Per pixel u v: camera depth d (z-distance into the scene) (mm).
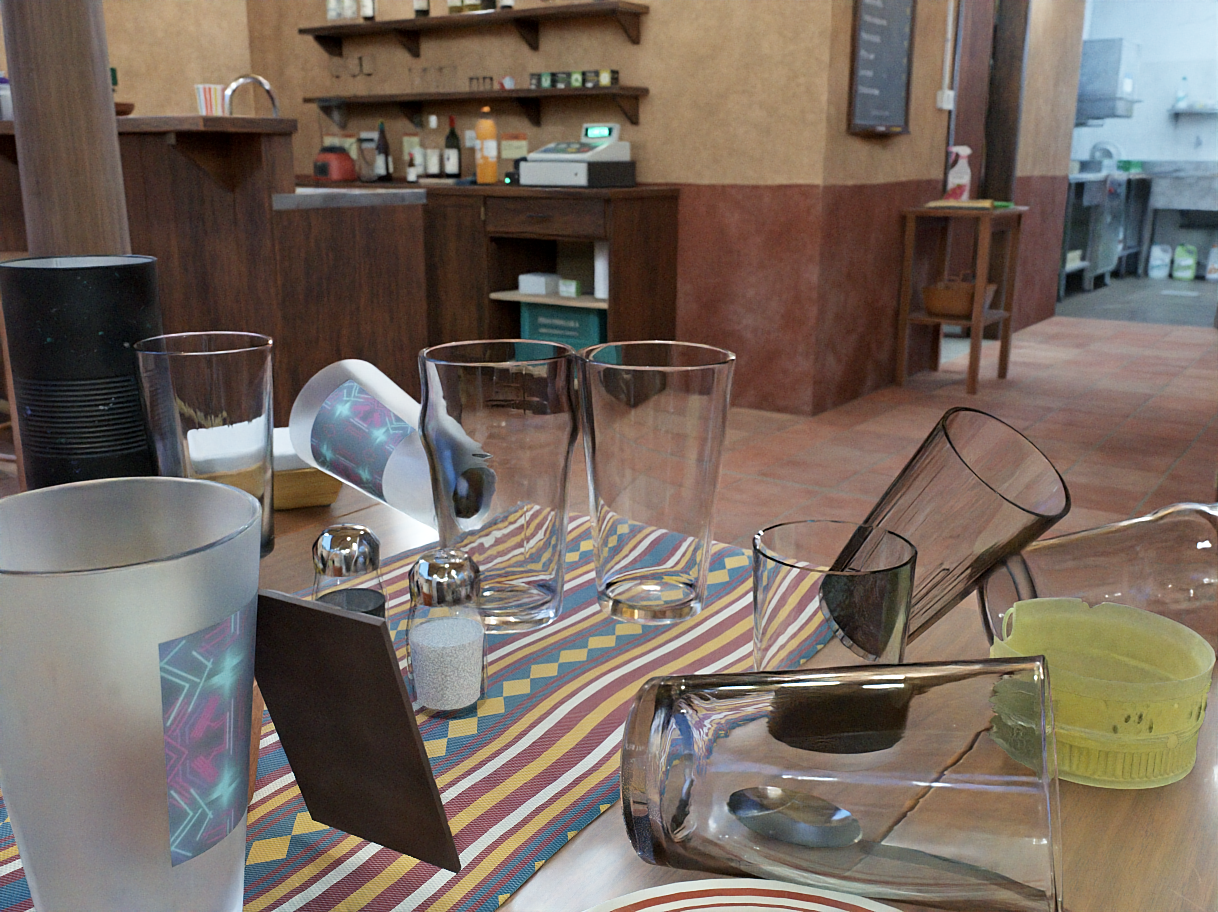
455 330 4950
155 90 5654
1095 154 9963
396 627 673
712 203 4653
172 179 3268
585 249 5052
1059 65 6780
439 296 4963
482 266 4779
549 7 4652
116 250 1659
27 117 1576
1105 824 478
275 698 409
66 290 741
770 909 399
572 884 437
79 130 1589
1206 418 4601
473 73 5226
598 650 642
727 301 4707
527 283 4823
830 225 4477
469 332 4906
